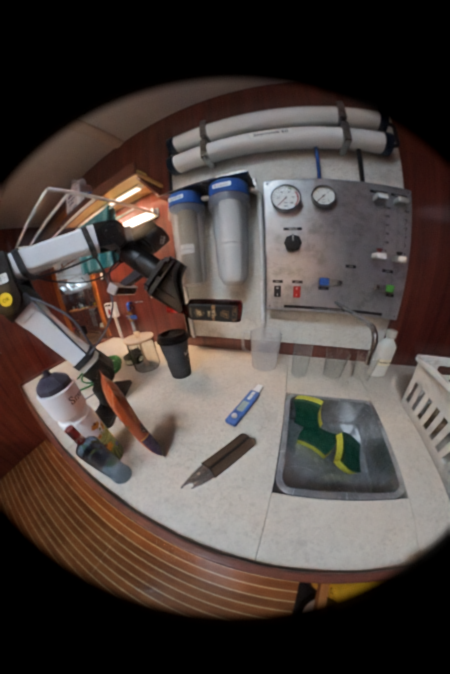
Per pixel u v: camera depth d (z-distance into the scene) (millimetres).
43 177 281
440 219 210
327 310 422
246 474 223
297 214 325
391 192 209
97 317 3357
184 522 149
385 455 215
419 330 394
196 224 402
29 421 747
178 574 316
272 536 130
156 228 297
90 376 302
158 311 700
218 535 134
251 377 484
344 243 324
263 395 407
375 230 278
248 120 194
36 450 780
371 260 319
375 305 367
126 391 421
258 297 524
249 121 197
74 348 270
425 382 231
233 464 242
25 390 386
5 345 608
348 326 472
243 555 108
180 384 463
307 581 63
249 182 309
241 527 145
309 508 159
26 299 169
